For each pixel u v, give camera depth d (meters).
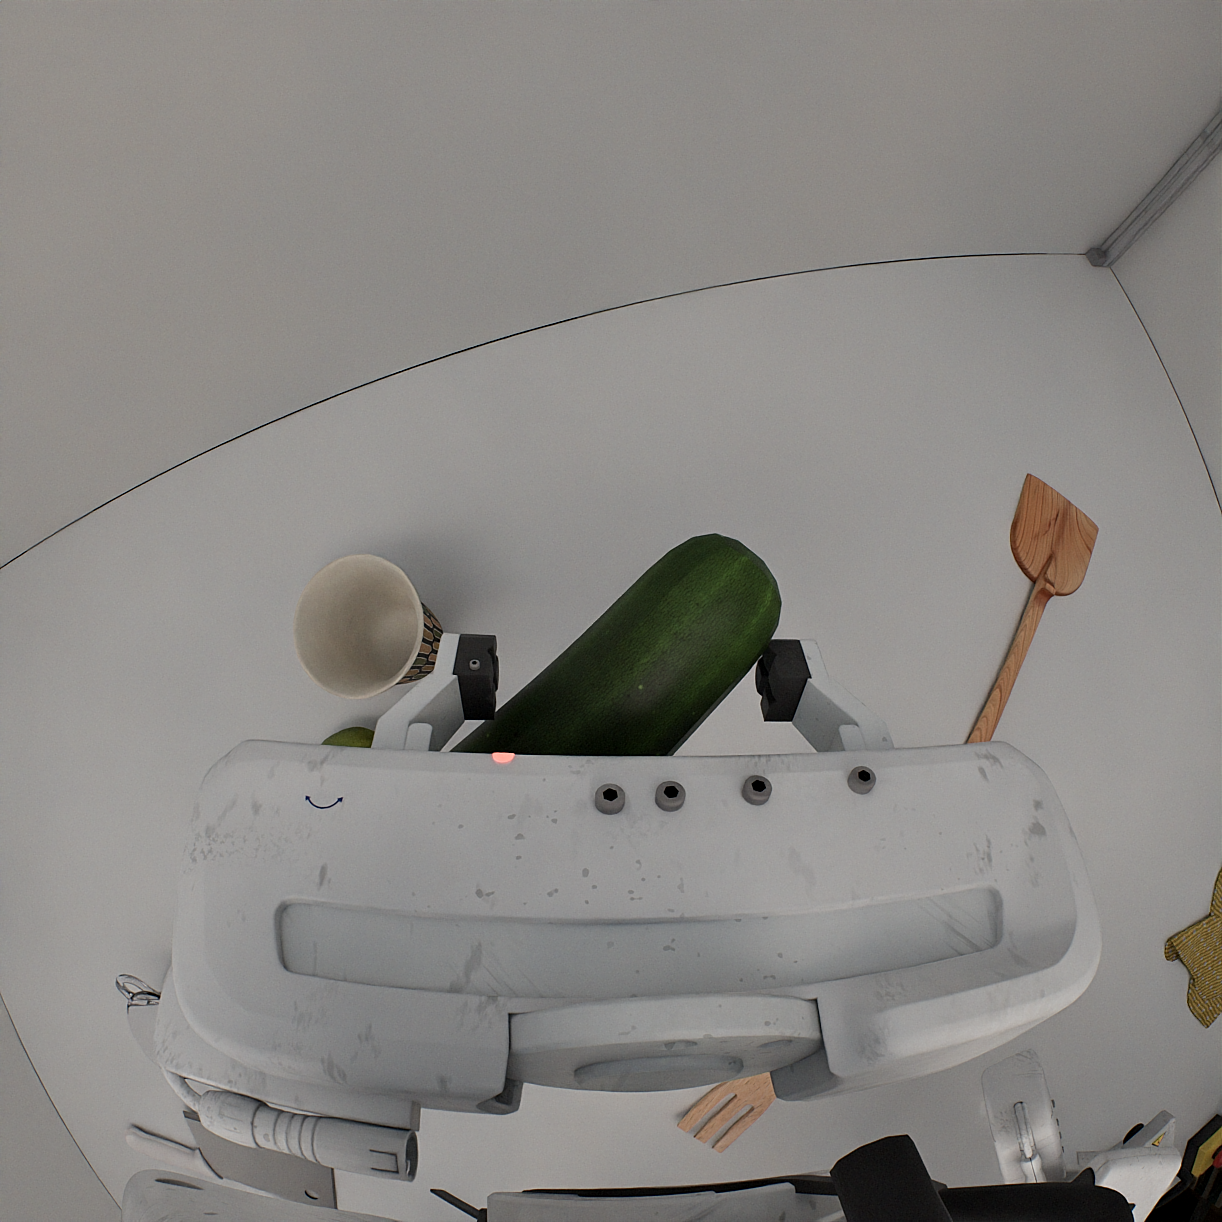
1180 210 0.396
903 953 0.109
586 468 0.519
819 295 0.540
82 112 0.160
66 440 0.403
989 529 0.509
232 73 0.194
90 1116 0.426
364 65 0.227
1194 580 0.500
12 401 0.322
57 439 0.395
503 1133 0.443
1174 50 0.198
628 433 0.522
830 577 0.504
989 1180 0.415
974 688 0.491
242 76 0.199
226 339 0.398
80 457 0.435
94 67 0.140
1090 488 0.513
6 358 0.281
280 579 0.510
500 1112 0.105
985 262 0.548
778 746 0.488
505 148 0.323
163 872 0.476
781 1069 0.116
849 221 0.472
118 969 0.460
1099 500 0.512
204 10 0.147
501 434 0.524
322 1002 0.094
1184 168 0.347
